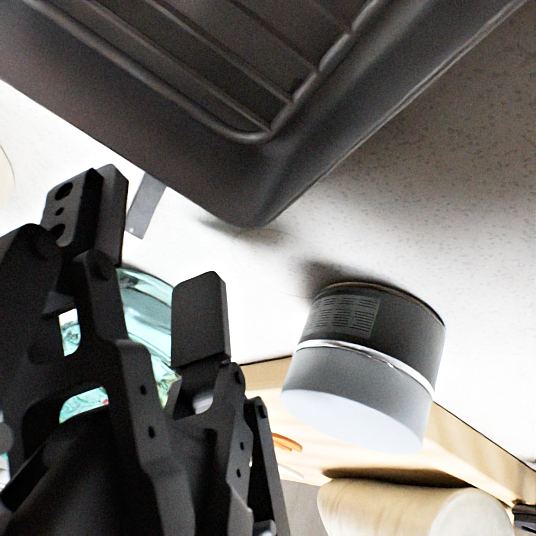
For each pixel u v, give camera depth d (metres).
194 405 0.168
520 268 0.160
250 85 0.137
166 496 0.097
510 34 0.102
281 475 0.572
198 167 0.140
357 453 0.347
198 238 0.225
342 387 0.177
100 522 0.090
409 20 0.104
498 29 0.102
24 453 0.107
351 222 0.173
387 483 0.367
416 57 0.090
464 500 0.297
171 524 0.095
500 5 0.068
